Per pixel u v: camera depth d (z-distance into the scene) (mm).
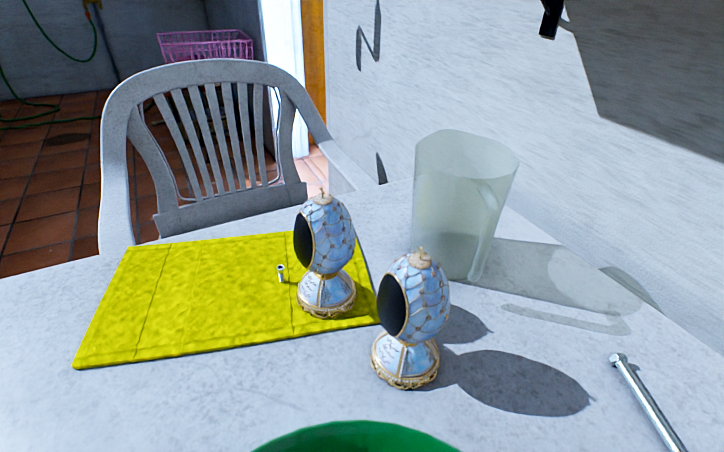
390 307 300
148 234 1622
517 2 549
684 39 387
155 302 408
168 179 931
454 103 728
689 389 357
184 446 296
